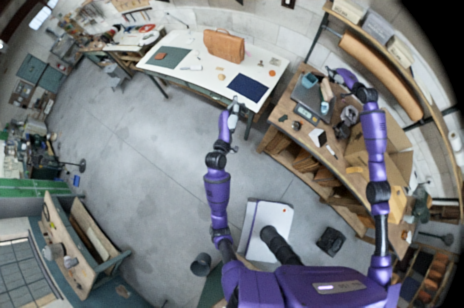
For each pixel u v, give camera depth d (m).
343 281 0.292
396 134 0.315
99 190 2.285
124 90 2.273
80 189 2.454
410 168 0.246
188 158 1.887
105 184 2.246
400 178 0.293
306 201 1.495
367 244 1.138
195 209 1.838
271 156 1.630
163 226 1.939
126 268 2.096
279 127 0.823
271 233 1.142
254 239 1.384
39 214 1.706
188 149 1.892
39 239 1.406
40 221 1.638
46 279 1.103
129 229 2.084
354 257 1.200
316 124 0.729
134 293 1.983
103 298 1.515
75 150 2.579
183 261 1.851
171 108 1.985
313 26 0.407
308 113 0.733
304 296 0.272
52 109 3.349
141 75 2.194
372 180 0.358
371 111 0.274
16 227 1.123
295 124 0.758
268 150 1.454
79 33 1.654
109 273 1.911
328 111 0.675
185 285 1.831
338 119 0.693
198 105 1.884
